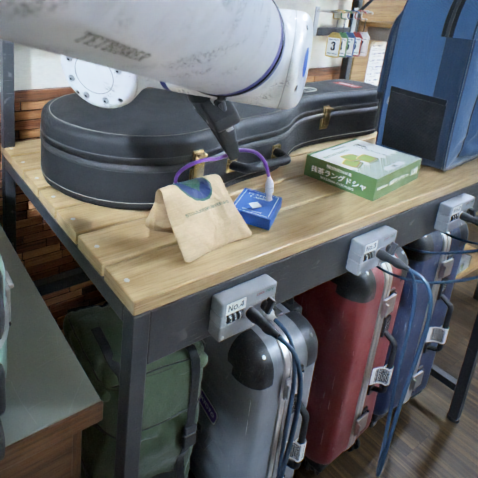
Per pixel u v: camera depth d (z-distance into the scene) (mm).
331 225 718
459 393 1335
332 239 718
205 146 746
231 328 591
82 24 143
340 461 1224
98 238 645
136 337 533
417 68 969
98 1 135
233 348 921
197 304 578
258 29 275
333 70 1588
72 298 1237
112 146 701
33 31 138
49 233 1144
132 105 867
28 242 1121
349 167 846
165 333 559
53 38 148
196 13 187
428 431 1324
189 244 603
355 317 1012
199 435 1046
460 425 1348
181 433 882
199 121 798
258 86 376
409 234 859
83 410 560
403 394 733
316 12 1397
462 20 898
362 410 1147
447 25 914
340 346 1039
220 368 954
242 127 817
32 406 561
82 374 612
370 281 1000
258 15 267
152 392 807
